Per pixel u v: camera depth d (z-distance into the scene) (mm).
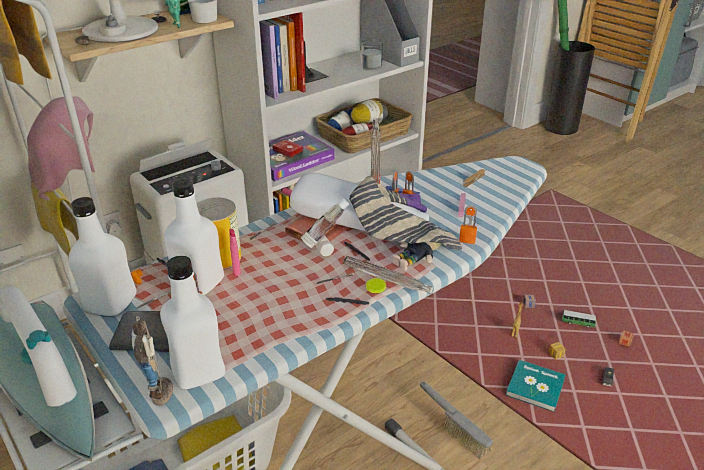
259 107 2159
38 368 831
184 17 2056
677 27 3563
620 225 2863
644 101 3441
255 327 1031
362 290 1106
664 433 1947
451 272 1153
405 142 2800
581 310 2401
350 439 1935
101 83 2093
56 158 1599
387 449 1906
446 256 1188
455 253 1196
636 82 3546
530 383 2079
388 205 1213
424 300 2446
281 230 1254
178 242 1038
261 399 1875
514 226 2856
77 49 1808
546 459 1878
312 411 1434
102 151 2195
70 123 1550
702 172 3266
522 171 1449
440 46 4828
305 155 2441
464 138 3577
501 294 2476
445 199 1351
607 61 3547
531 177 1427
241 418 1994
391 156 2911
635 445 1911
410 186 1394
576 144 3519
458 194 1367
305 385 1267
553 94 3542
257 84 2115
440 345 2251
